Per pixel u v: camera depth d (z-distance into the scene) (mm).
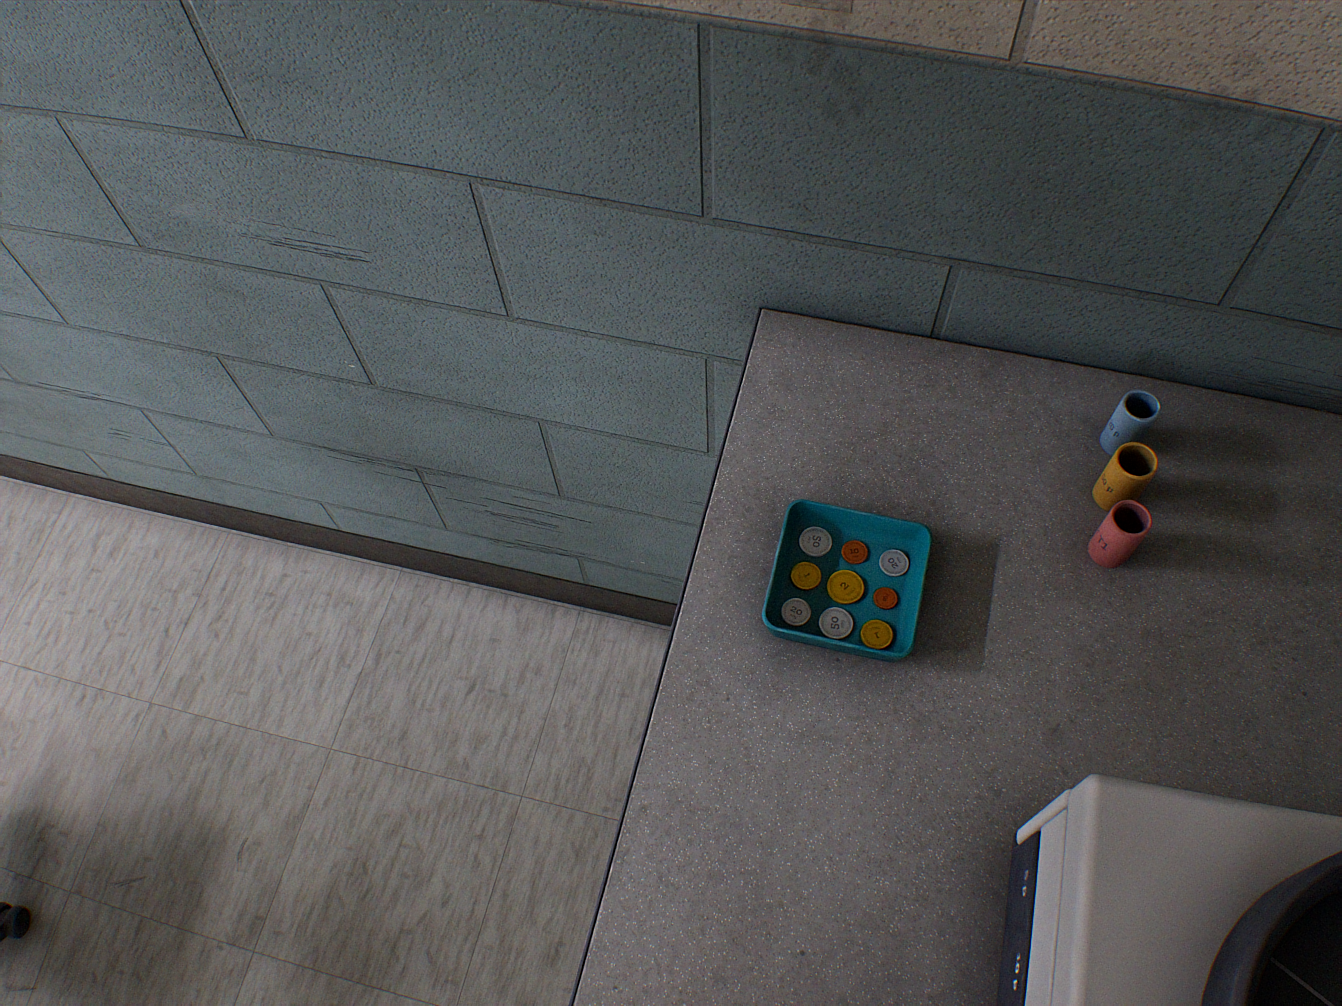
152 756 1777
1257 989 578
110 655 1854
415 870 1688
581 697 1795
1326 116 701
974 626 881
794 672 870
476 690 1807
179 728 1796
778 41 762
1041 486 933
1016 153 797
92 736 1794
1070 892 625
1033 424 958
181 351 1397
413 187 998
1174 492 926
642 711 1782
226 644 1856
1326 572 891
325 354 1312
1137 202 809
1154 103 730
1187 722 843
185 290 1260
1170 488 928
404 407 1382
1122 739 839
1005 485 934
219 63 914
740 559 913
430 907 1664
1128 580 894
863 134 816
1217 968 576
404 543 1811
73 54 943
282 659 1841
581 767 1747
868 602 889
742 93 810
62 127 1041
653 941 788
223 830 1723
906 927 787
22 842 1721
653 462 1349
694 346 1108
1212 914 600
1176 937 595
